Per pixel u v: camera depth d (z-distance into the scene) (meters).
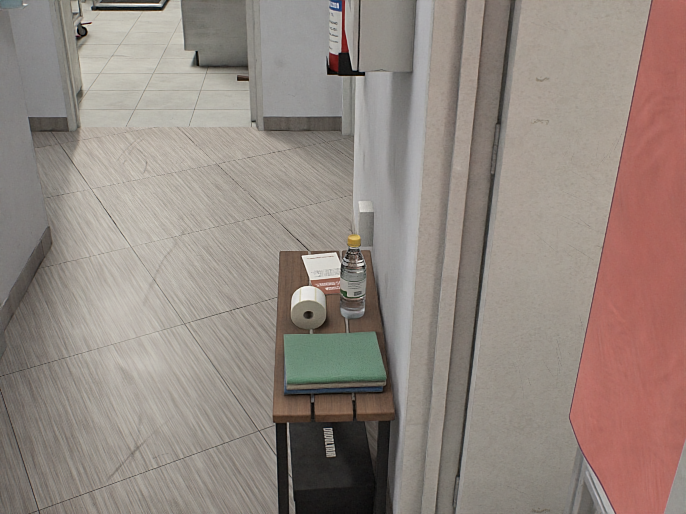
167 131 4.265
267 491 2.098
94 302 2.849
